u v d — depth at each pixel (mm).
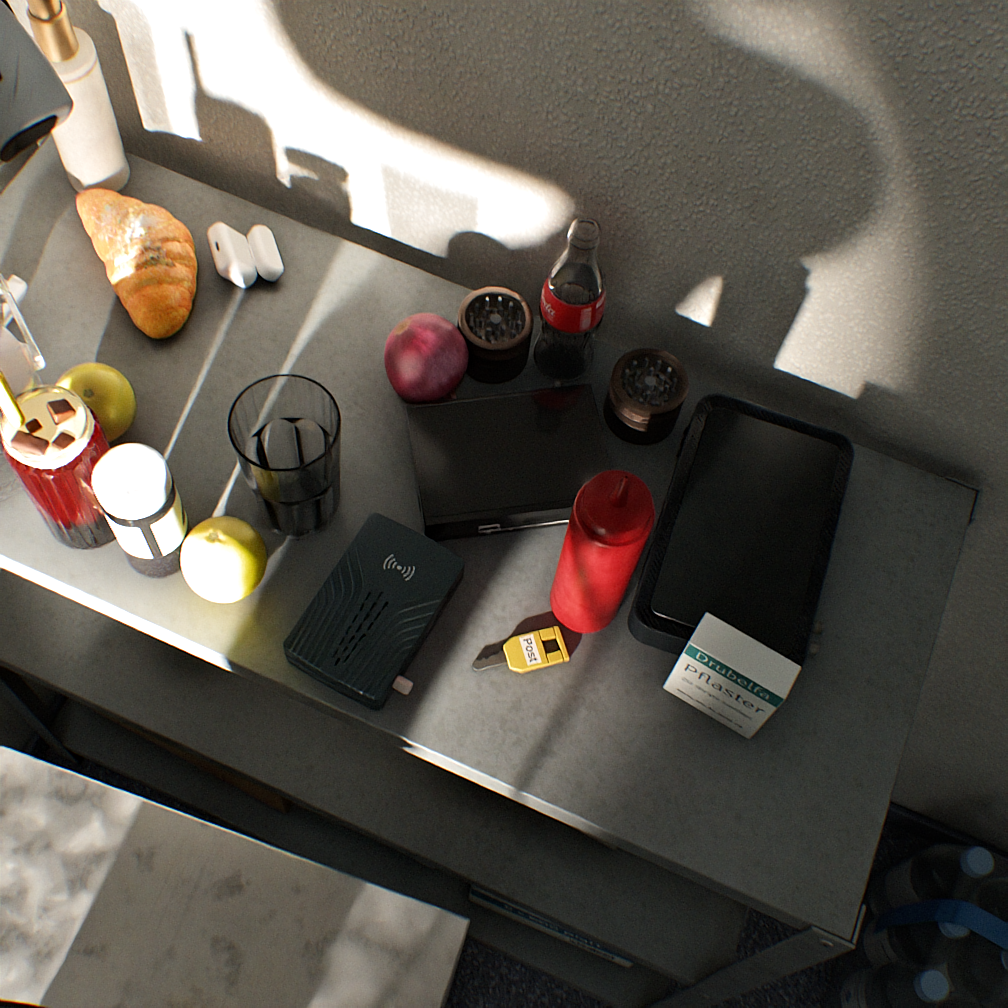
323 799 1270
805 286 939
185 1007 870
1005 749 1449
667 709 919
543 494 957
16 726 1638
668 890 1252
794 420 1002
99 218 1049
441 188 1021
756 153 850
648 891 1250
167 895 903
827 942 862
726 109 828
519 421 985
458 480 957
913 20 717
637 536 801
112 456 849
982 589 1186
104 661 1321
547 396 997
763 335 1007
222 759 1282
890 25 726
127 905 898
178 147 1127
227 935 893
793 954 935
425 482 955
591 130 896
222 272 1036
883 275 896
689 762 902
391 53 915
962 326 906
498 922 1582
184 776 1640
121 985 873
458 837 1262
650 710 918
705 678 869
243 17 948
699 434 993
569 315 954
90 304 1048
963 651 1299
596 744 904
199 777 1640
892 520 1004
